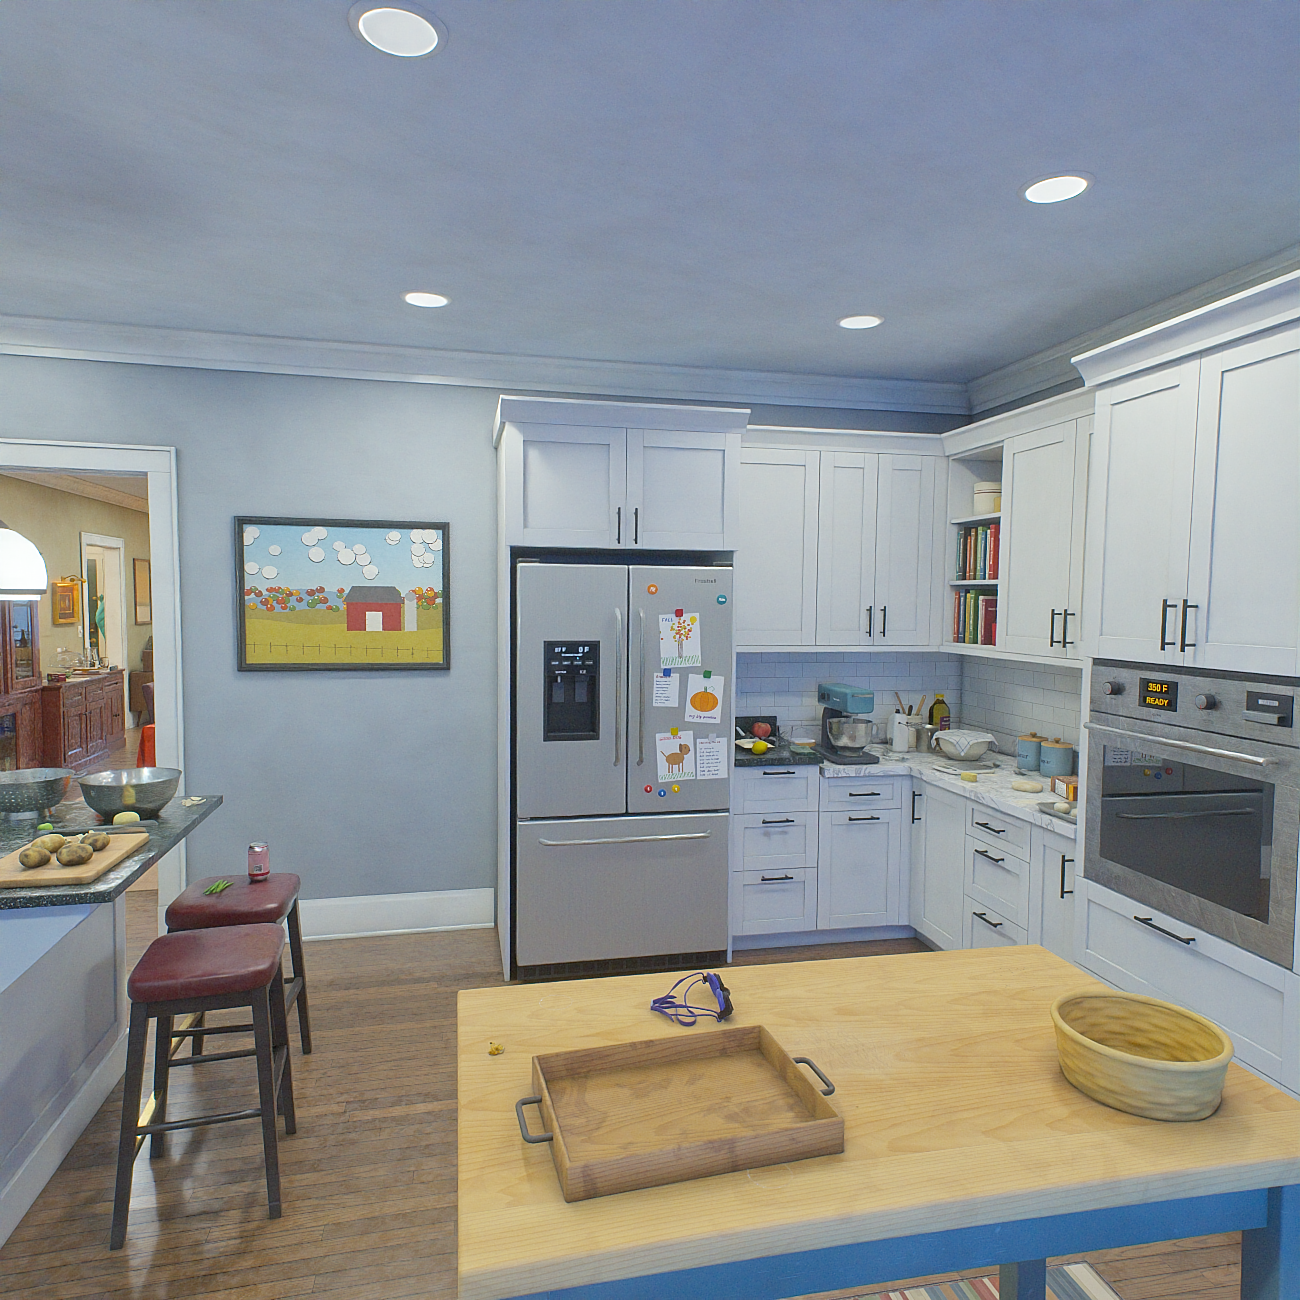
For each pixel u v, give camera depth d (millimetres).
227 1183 2531
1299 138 2240
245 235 2868
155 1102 2554
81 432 3934
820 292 3316
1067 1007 1462
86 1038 2838
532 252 2960
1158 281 3207
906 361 4266
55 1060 2625
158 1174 2572
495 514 4328
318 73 1979
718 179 2436
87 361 3921
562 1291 1068
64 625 9077
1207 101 2071
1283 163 2364
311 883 4259
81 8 1791
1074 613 3517
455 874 4401
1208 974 2573
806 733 4727
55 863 2327
